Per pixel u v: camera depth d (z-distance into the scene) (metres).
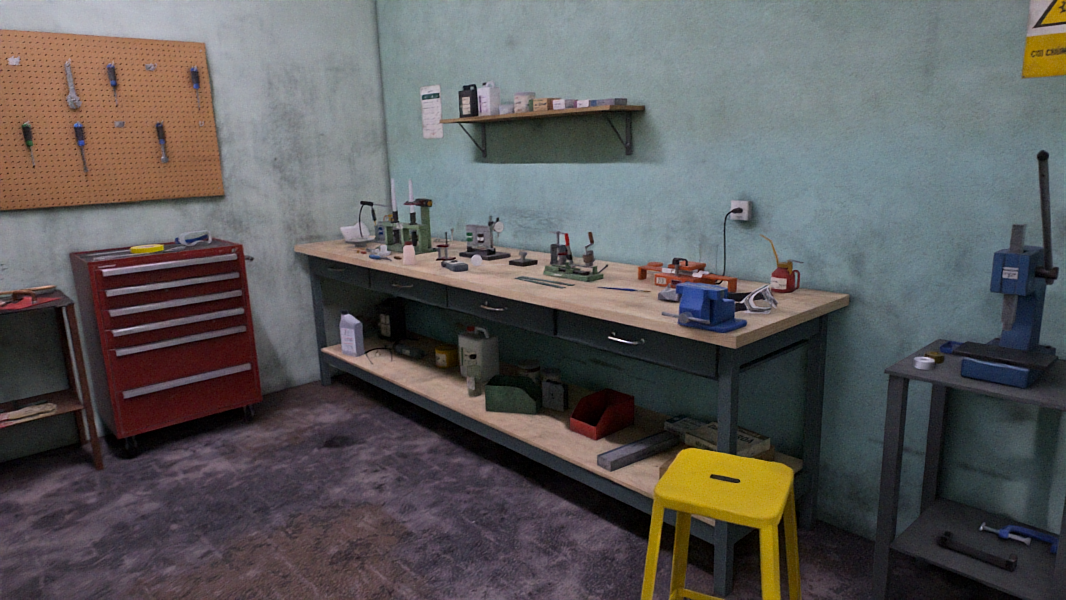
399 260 3.407
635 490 2.395
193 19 3.627
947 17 2.015
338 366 4.085
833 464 2.521
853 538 2.476
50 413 3.087
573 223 3.313
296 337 4.249
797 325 2.266
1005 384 1.752
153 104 3.537
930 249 2.155
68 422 3.504
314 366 4.355
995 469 2.123
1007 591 1.775
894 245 2.233
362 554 2.479
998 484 2.124
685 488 1.553
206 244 3.631
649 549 1.564
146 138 3.538
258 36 3.855
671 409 3.052
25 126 3.176
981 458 2.147
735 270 2.690
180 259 3.323
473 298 2.917
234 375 3.571
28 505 2.912
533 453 2.808
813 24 2.306
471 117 3.404
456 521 2.676
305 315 4.268
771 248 2.559
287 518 2.740
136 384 3.270
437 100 3.968
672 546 2.464
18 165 3.205
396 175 4.444
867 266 2.308
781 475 1.598
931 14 2.044
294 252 4.166
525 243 3.603
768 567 1.438
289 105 4.023
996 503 2.137
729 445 2.065
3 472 3.230
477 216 3.873
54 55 3.238
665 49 2.758
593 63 3.050
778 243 2.535
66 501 2.936
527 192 3.524
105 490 3.022
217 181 3.795
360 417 3.751
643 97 2.878
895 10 2.114
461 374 3.601
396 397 4.036
